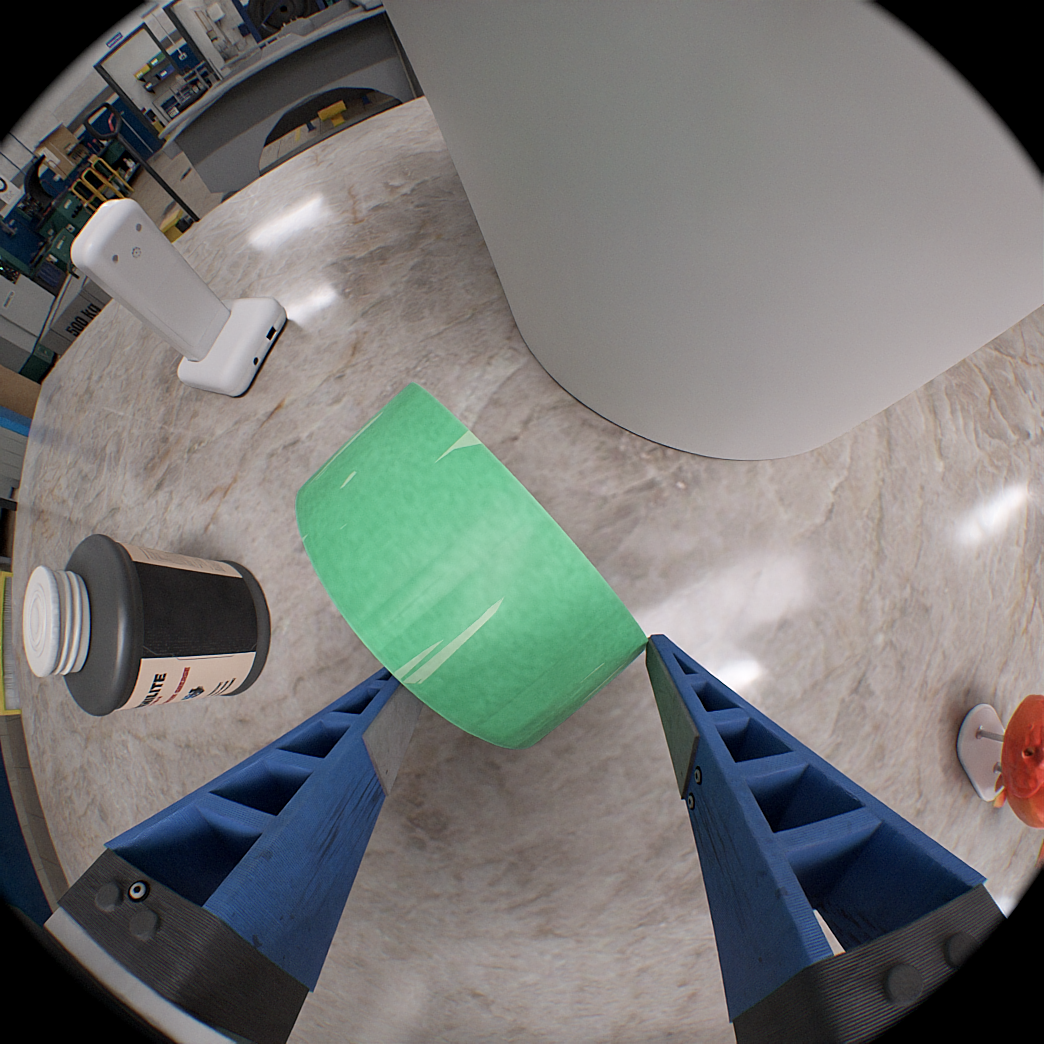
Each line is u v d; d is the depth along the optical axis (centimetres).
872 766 13.8
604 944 14.1
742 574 17.6
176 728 21.0
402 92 84.9
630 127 5.2
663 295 9.5
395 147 31.4
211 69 283.5
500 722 8.8
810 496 17.7
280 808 5.8
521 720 9.0
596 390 17.9
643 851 15.3
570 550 8.0
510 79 5.3
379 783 7.1
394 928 15.9
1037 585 12.8
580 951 14.2
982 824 10.3
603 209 7.7
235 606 19.0
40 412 38.1
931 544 15.6
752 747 5.9
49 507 30.8
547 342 17.5
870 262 5.2
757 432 14.8
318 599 21.1
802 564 17.1
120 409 30.2
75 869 19.9
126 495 26.8
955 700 13.3
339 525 8.6
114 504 27.1
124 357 32.7
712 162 5.0
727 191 5.5
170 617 14.4
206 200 218.5
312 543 8.6
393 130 32.9
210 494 24.4
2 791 117.7
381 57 70.8
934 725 13.3
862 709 14.8
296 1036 13.6
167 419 27.5
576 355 16.1
